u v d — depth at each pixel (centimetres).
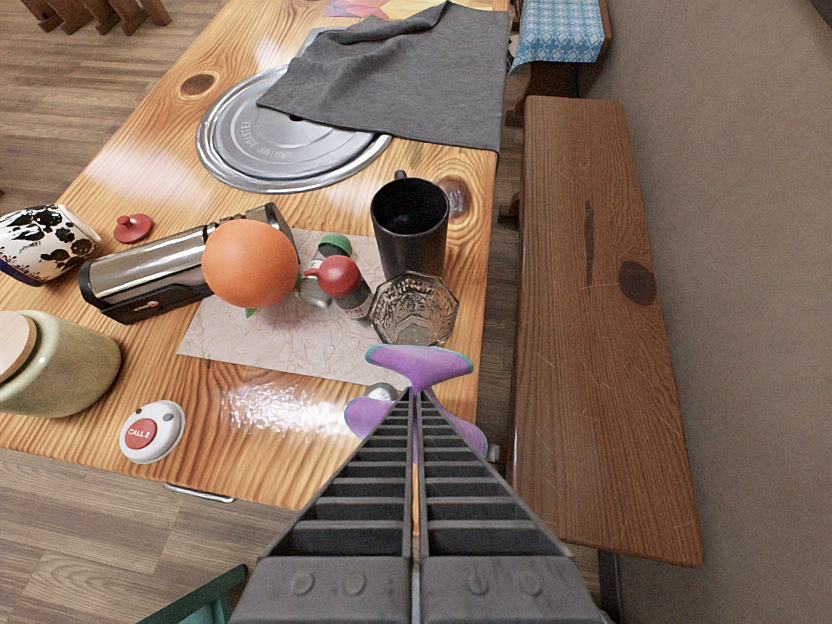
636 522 53.3
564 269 75.2
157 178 53.2
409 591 6.4
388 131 54.7
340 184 51.1
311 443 34.4
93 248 44.7
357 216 48.1
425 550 7.1
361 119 56.6
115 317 39.5
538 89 147.4
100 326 41.5
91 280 36.9
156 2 214.7
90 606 85.7
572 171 88.9
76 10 223.2
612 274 74.1
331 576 6.5
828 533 39.7
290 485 32.7
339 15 74.9
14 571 89.7
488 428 101.6
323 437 34.6
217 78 65.5
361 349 38.6
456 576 6.5
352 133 56.0
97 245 45.3
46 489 98.5
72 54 211.6
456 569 6.7
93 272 37.2
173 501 95.8
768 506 46.9
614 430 59.6
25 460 102.4
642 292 71.9
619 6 125.0
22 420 36.6
